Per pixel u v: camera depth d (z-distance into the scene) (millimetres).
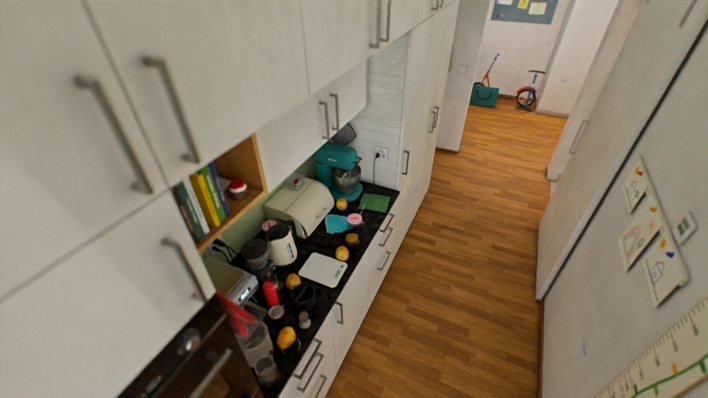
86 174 479
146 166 560
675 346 1020
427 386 2137
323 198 2074
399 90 1891
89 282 524
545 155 4372
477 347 2337
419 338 2393
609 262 1653
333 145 2131
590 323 1668
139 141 538
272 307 1516
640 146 1681
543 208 3522
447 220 3387
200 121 637
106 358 587
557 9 4970
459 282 2778
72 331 520
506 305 2601
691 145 1251
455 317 2523
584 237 2104
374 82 1930
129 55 490
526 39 5354
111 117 454
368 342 2373
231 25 644
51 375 508
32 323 466
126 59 487
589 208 2025
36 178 427
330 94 1574
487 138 4754
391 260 2794
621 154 1781
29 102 401
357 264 1820
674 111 1447
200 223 1069
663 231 1250
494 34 5508
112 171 511
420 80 2088
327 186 2288
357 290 2035
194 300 751
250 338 1422
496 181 3918
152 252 616
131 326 617
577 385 1615
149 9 498
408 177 2528
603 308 1577
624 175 1773
